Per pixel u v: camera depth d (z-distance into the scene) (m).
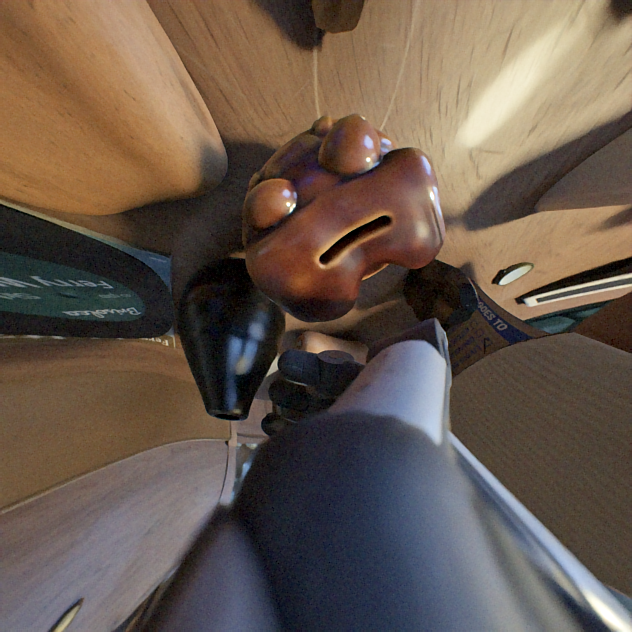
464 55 0.119
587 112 0.162
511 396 0.176
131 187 0.094
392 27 0.105
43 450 0.289
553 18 0.126
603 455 0.162
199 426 0.389
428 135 0.134
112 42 0.069
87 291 0.168
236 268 0.155
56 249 0.142
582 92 0.152
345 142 0.053
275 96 0.106
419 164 0.056
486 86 0.130
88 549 0.791
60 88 0.074
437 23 0.110
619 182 0.179
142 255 0.151
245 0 0.094
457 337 0.287
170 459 0.930
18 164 0.091
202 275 0.145
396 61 0.110
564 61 0.138
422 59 0.113
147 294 0.181
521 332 0.216
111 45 0.069
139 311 0.195
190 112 0.080
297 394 0.119
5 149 0.088
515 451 0.182
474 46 0.119
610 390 0.155
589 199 0.189
